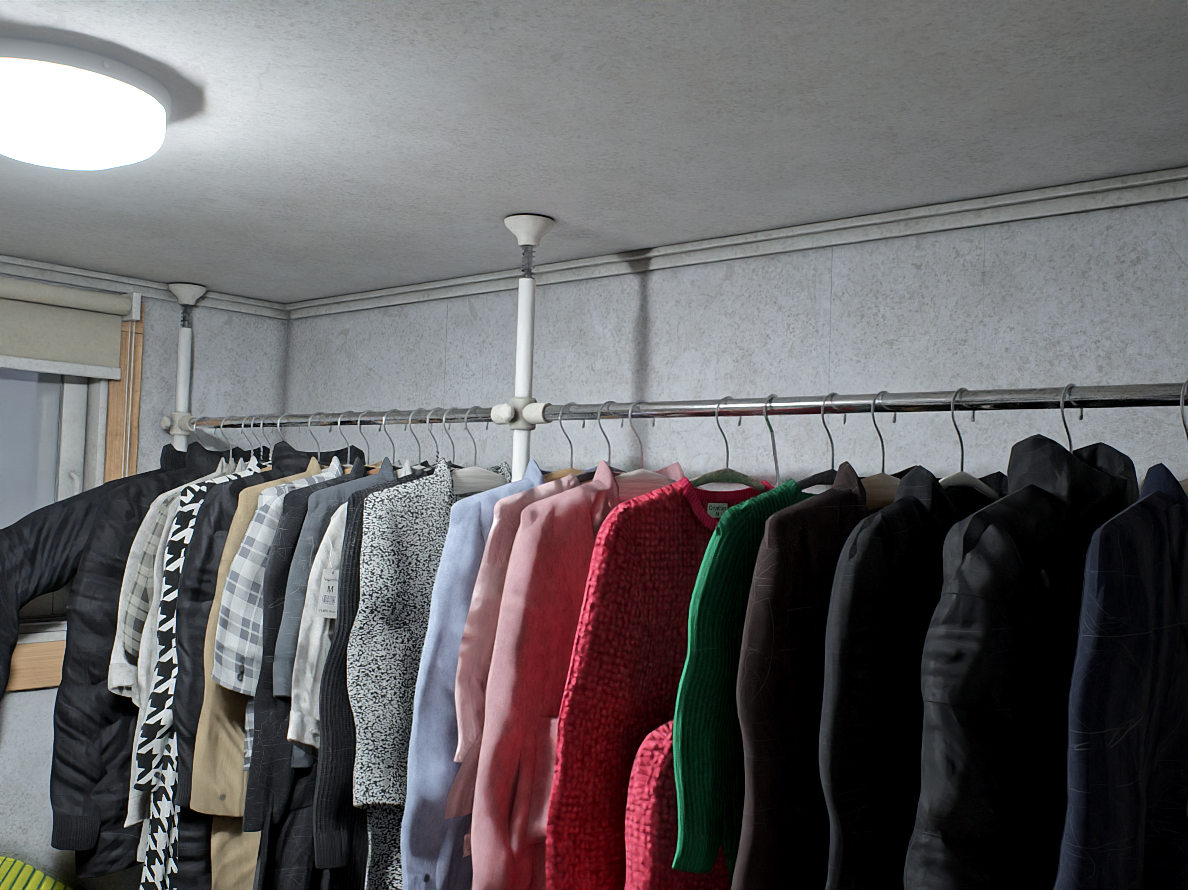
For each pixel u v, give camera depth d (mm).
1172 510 1038
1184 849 1049
